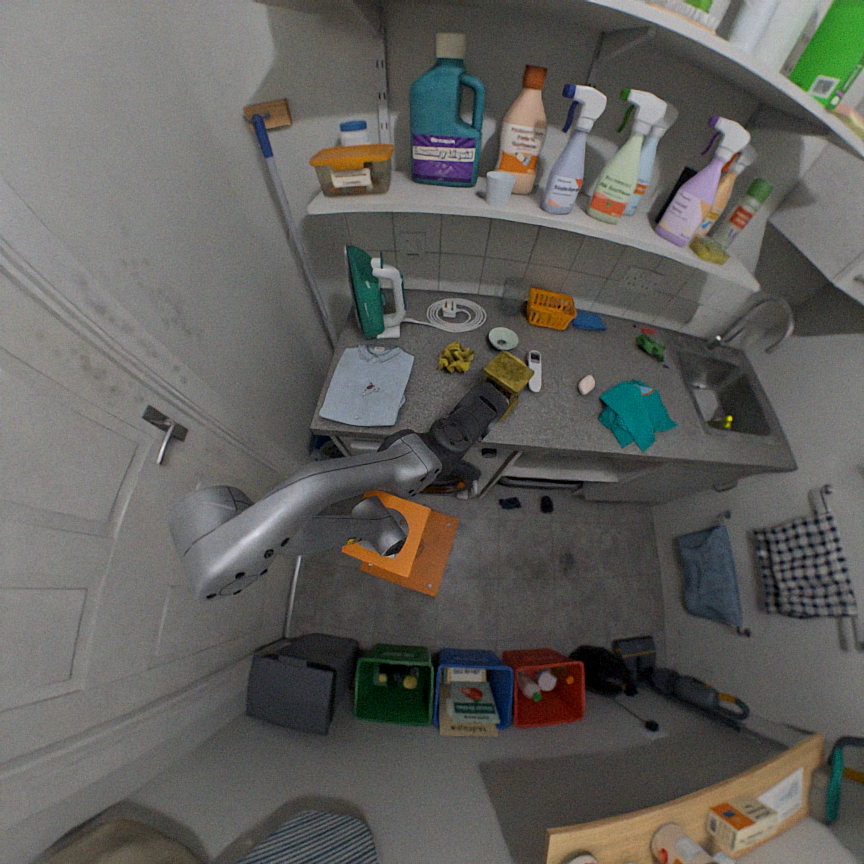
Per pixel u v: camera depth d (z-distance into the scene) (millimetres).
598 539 1463
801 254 514
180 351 549
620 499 1371
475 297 932
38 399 276
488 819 437
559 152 498
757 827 180
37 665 227
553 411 741
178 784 359
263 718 672
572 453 721
